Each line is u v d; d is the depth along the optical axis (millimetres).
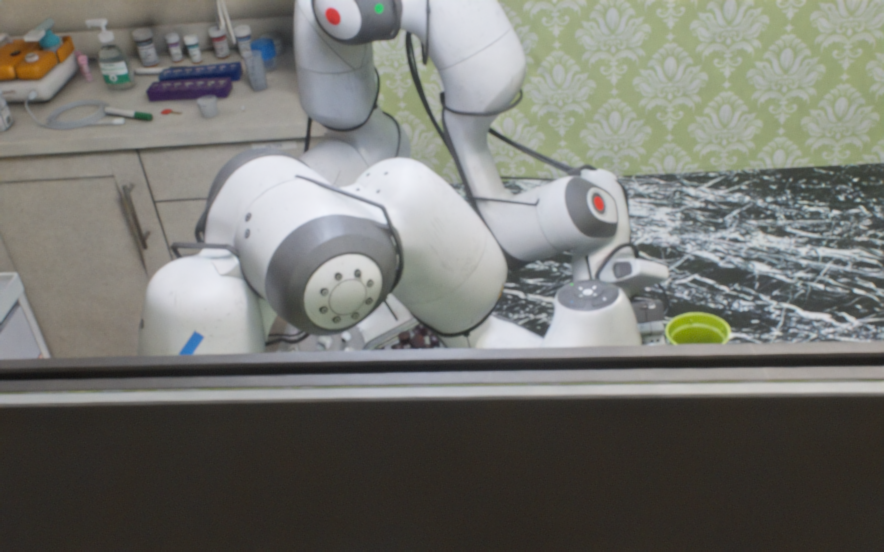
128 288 2634
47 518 398
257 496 379
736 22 1989
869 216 1970
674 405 333
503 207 1474
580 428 343
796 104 2067
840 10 1955
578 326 1155
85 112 2479
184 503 385
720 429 336
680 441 341
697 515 359
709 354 344
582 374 343
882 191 2033
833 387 325
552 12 2017
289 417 355
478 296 995
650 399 333
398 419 350
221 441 365
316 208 866
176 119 2391
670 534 366
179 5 2681
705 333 1662
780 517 355
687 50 2030
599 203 1432
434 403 344
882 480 340
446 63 1348
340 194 907
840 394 323
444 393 344
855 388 324
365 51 1471
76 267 2610
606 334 1163
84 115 2465
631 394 333
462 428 349
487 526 374
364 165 1584
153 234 2525
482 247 985
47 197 2500
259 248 865
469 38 1323
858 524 353
